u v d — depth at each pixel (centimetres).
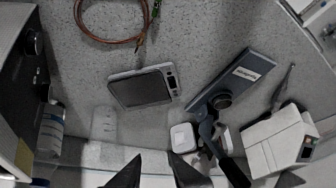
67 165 52.0
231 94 42.7
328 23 78.1
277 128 52.7
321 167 102.8
